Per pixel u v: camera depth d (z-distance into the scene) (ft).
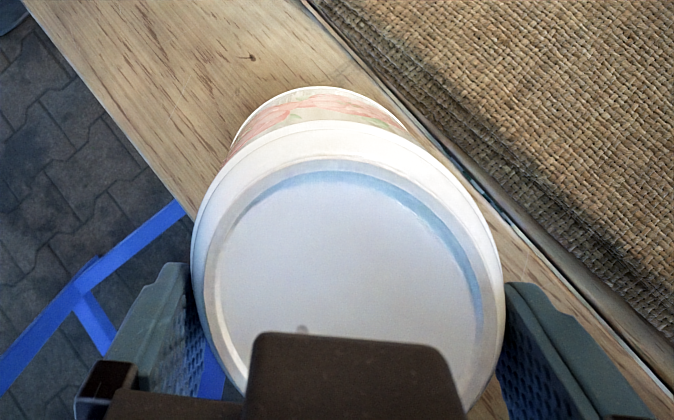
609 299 0.657
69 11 0.847
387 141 0.419
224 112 0.780
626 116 0.651
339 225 0.399
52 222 3.589
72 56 0.839
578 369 0.319
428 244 0.385
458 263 0.380
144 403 0.298
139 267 3.433
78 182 3.573
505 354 0.407
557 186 0.655
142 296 0.432
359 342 0.246
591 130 0.656
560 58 0.672
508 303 0.397
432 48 0.701
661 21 0.654
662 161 0.639
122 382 0.335
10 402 3.546
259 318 0.407
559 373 0.320
